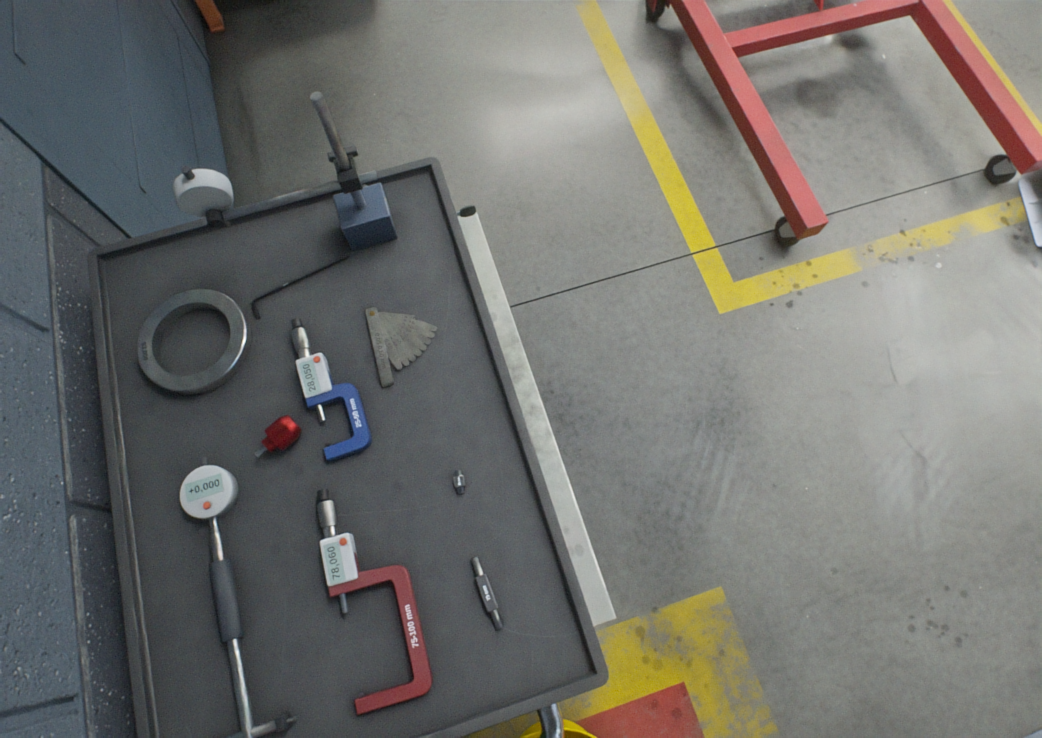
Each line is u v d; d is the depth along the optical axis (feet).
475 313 2.521
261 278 2.568
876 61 6.163
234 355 2.391
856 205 5.601
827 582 4.533
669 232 5.491
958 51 5.548
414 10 6.339
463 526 2.246
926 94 6.031
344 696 2.060
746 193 5.632
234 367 2.396
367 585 2.128
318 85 6.011
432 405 2.394
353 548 2.180
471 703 2.056
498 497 2.281
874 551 4.607
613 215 5.544
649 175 5.687
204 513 2.189
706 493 4.743
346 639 2.118
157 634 2.117
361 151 5.756
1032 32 6.317
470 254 2.845
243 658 2.095
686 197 5.611
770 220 5.540
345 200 2.489
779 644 4.394
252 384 2.416
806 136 5.848
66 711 1.910
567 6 6.369
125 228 3.248
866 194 5.640
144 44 4.403
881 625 4.437
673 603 4.482
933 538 4.640
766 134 5.210
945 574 4.554
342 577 2.123
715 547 4.612
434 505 2.270
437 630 2.130
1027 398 5.008
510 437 2.355
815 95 6.012
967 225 5.541
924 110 5.966
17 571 1.872
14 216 2.368
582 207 5.569
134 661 2.051
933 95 6.028
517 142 5.798
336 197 2.493
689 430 4.905
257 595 2.162
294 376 2.428
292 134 5.817
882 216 5.565
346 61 6.111
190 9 5.993
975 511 4.707
